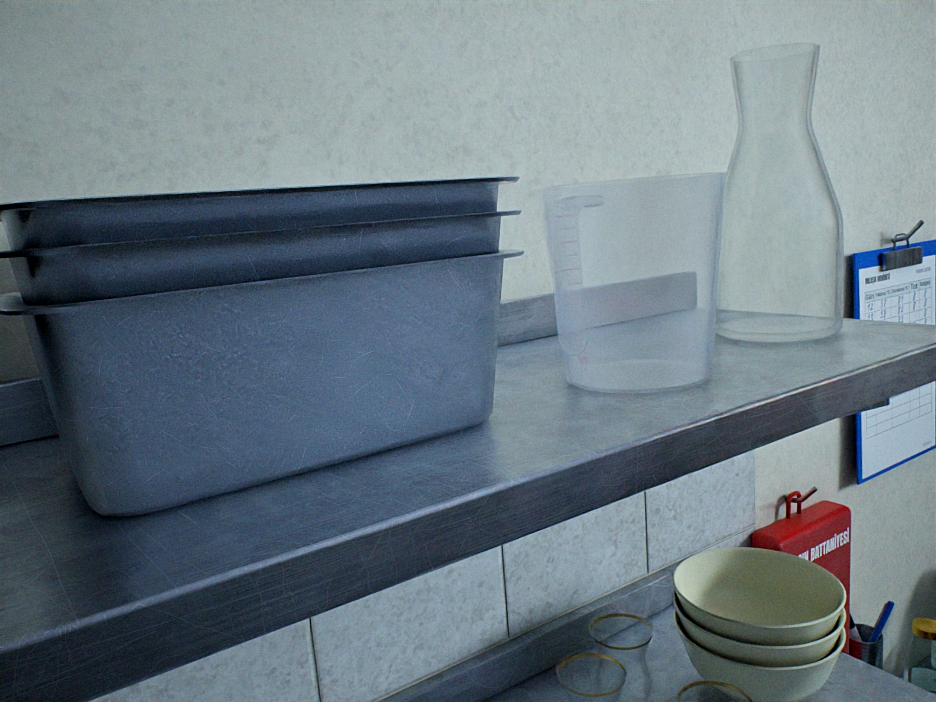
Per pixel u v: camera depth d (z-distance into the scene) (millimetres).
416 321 394
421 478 359
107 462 324
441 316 402
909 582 1222
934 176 1130
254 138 561
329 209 358
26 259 303
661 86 791
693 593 741
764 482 969
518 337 700
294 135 578
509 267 705
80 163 499
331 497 344
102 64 500
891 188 1066
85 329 306
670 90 799
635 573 846
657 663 760
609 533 816
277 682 616
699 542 905
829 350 565
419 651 692
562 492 364
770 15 878
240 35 548
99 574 283
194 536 312
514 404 482
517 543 744
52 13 481
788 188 932
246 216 337
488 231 412
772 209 919
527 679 751
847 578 1022
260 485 367
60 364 312
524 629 761
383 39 610
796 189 942
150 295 308
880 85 1023
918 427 1142
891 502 1161
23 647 241
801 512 1001
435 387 410
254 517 327
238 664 596
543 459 372
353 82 600
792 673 632
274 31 561
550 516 361
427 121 641
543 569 767
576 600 799
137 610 259
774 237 927
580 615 786
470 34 655
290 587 290
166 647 266
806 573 727
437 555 327
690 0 802
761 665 640
